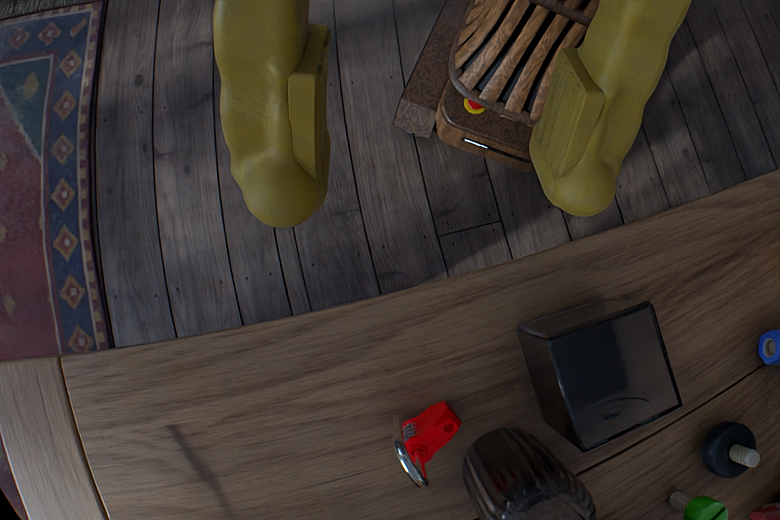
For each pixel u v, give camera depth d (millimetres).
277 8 67
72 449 112
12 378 103
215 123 781
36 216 470
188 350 191
